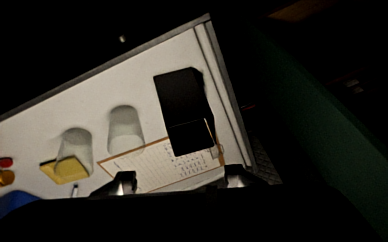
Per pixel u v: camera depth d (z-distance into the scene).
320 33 0.885
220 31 1.305
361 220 0.120
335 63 0.523
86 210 0.136
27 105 0.417
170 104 0.407
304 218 0.123
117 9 0.531
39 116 0.474
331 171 0.619
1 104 0.445
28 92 0.438
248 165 0.820
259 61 0.827
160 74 0.473
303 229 0.119
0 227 0.121
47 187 0.639
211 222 0.109
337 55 0.969
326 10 0.822
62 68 0.450
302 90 0.576
